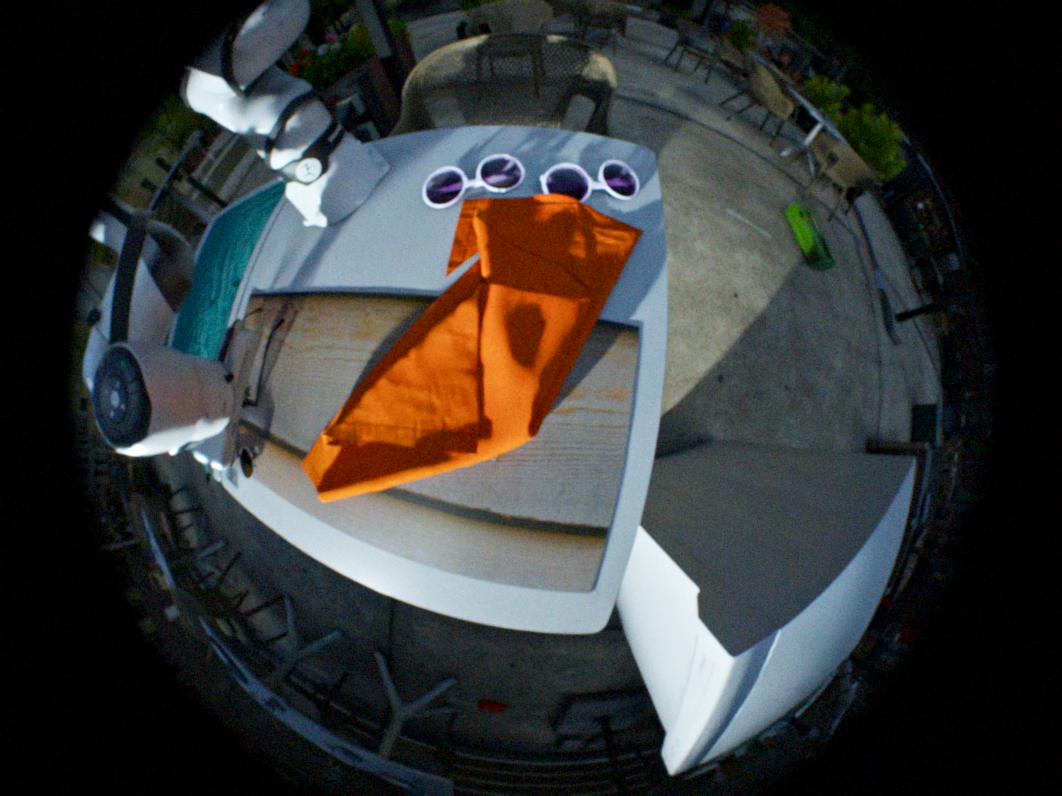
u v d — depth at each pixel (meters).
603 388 0.269
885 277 1.138
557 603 0.244
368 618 0.886
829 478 0.304
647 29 1.849
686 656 0.233
